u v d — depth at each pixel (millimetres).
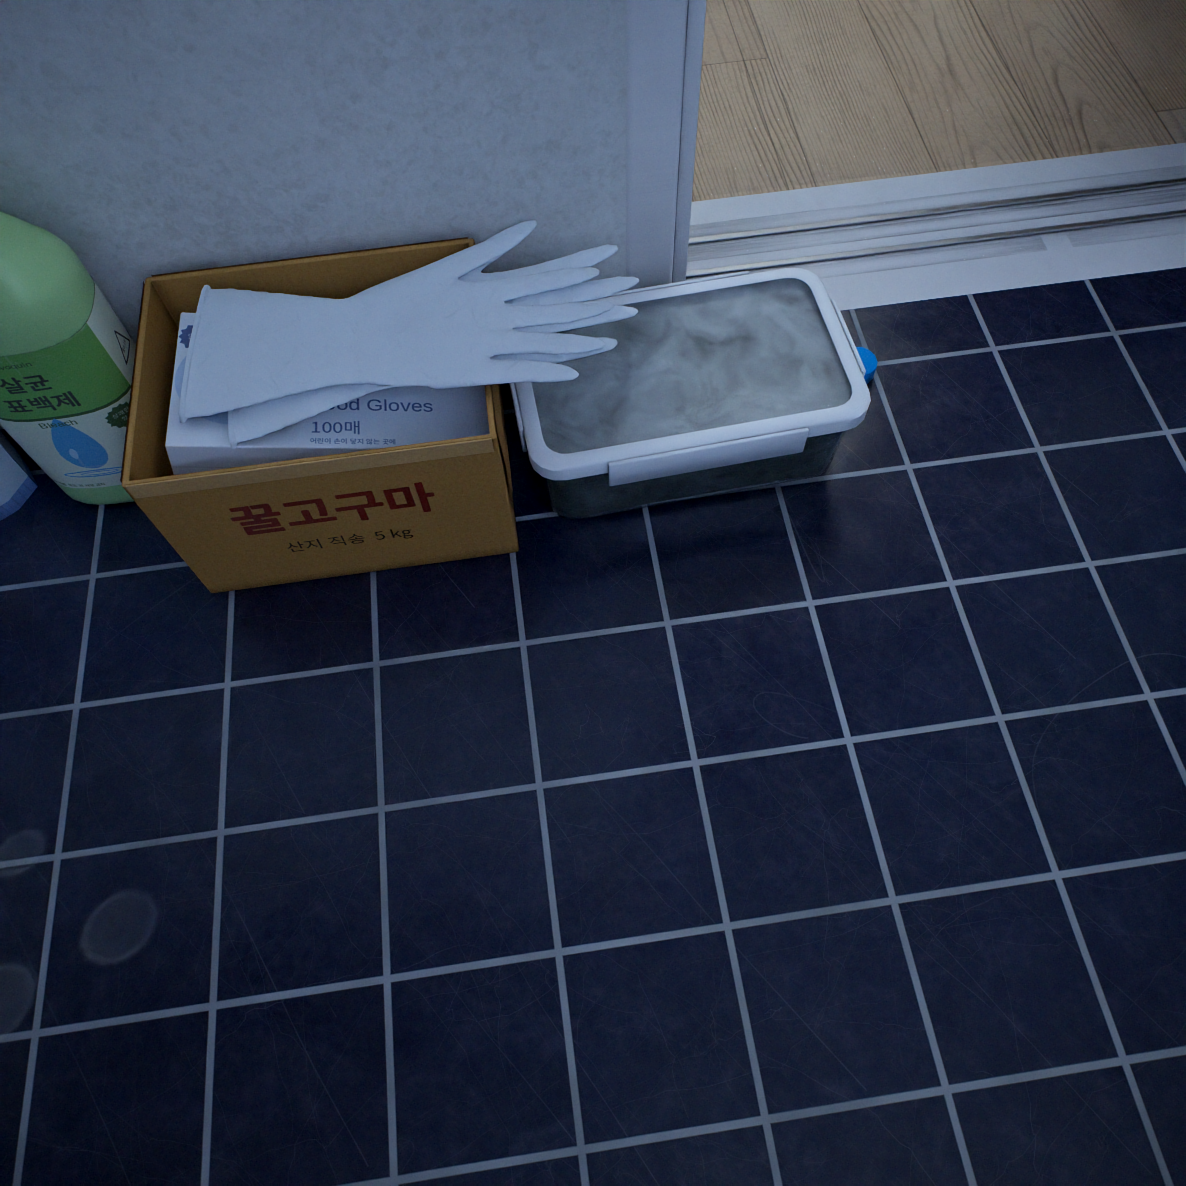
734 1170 498
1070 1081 513
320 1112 515
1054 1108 508
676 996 538
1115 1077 514
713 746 607
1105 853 569
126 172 567
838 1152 501
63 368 580
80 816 596
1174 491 689
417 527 631
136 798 600
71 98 523
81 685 638
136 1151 509
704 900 562
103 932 562
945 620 645
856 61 932
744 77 924
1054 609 646
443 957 551
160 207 591
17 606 668
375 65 531
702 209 837
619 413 636
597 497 664
